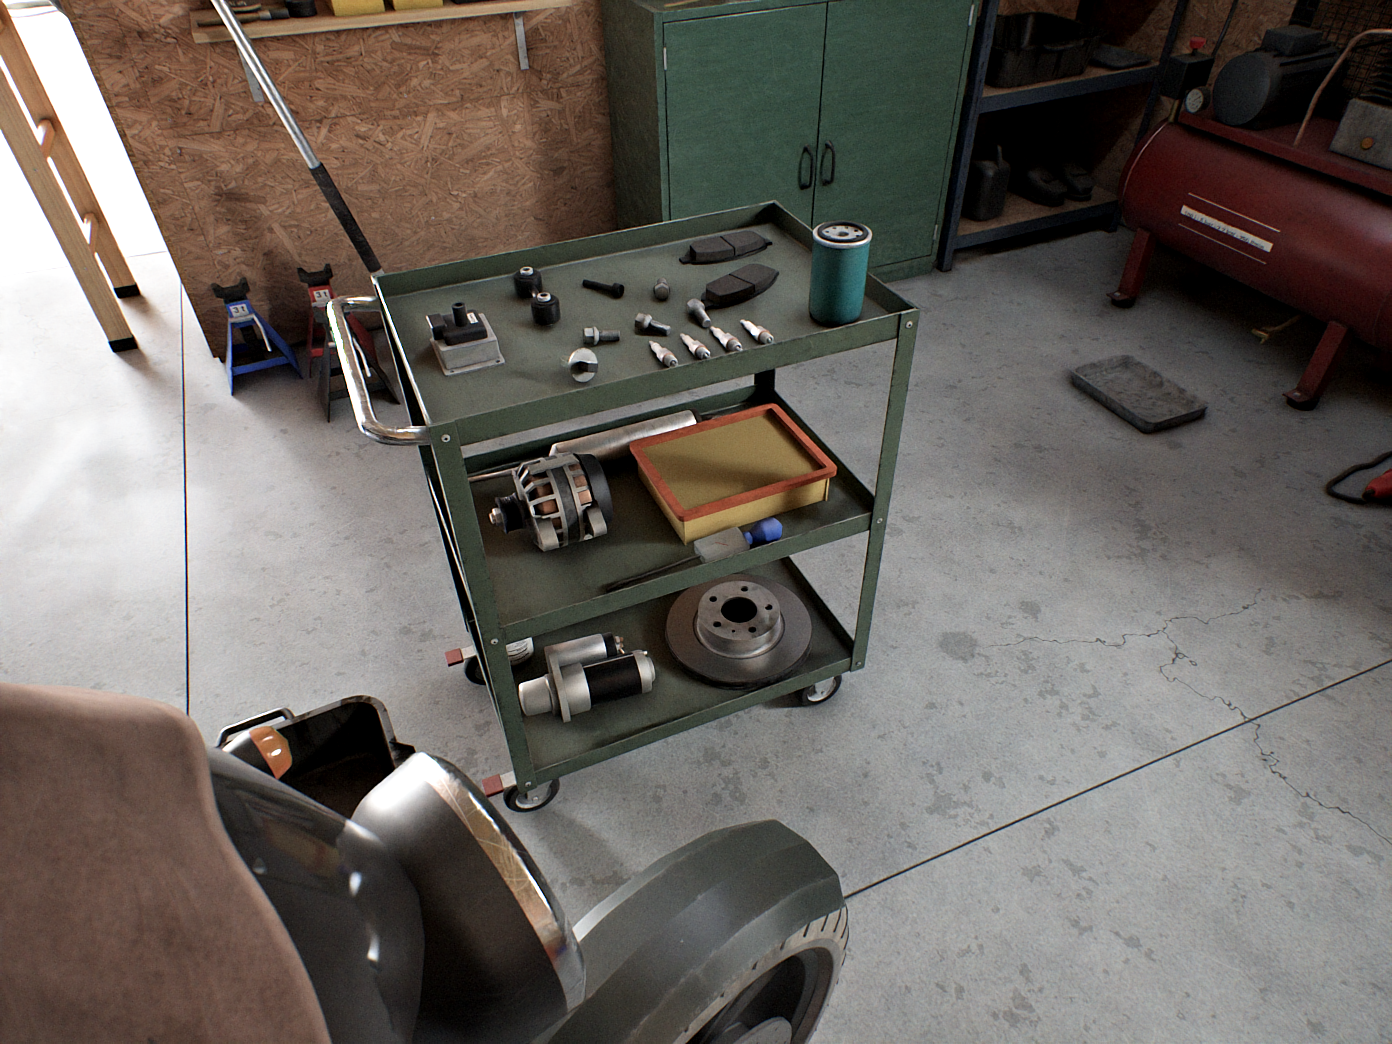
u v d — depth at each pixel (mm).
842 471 1528
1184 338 2805
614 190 2979
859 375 2688
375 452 2440
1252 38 2812
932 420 2503
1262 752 1676
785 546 1388
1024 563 2064
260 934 348
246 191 2563
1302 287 2402
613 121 2810
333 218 2692
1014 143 3317
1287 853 1528
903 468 2341
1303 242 2362
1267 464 2322
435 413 1103
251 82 2415
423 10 2272
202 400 2649
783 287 1339
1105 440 2415
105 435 2522
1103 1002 1355
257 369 2676
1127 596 1979
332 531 2196
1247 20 2812
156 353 2859
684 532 1406
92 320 3028
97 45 2256
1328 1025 1331
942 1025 1333
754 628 1668
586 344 1223
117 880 313
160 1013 306
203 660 1893
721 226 1484
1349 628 1900
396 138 2632
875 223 2954
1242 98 2467
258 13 2185
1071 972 1387
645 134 2587
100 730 344
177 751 374
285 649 1911
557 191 2906
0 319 3039
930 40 2653
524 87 2687
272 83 2180
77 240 2652
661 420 1590
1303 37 2389
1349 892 1478
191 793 369
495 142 2745
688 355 1196
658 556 1406
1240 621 1919
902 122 2775
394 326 1198
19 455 2457
